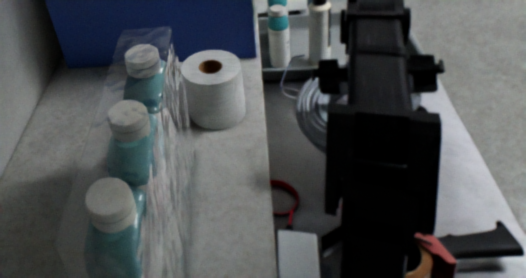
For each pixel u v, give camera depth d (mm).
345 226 443
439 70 680
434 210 401
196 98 542
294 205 863
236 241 431
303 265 644
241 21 619
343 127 426
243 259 415
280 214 844
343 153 430
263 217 443
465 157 850
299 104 859
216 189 484
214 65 557
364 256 449
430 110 956
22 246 491
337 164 434
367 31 541
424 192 402
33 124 656
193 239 444
